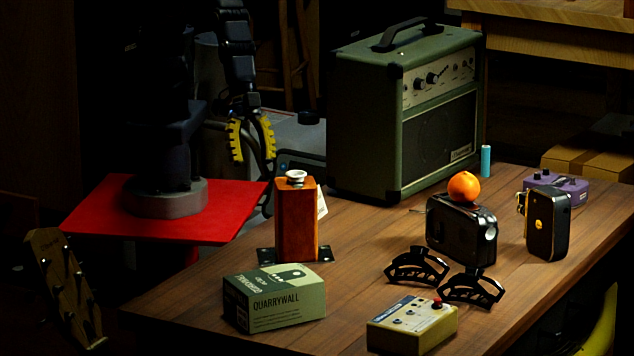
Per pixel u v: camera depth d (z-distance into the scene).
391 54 3.067
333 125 3.105
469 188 2.844
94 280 4.604
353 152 3.102
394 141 3.050
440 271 2.829
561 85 6.763
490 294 2.713
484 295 2.667
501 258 2.900
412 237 2.974
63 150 4.805
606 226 3.079
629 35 4.236
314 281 2.592
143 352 2.640
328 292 2.717
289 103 5.781
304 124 4.884
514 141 6.017
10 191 4.934
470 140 3.321
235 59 2.618
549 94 6.628
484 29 4.383
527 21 4.329
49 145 4.819
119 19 4.830
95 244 4.861
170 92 3.018
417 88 3.084
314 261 2.835
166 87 3.012
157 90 3.008
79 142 4.773
